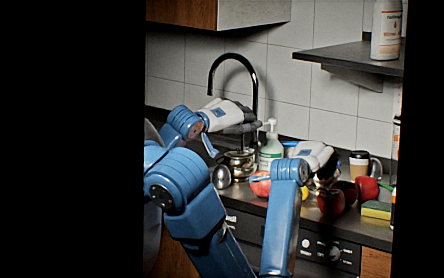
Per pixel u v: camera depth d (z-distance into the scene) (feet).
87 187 3.863
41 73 3.620
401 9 10.860
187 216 8.055
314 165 9.754
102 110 3.853
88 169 3.852
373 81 11.920
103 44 3.803
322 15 12.471
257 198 11.164
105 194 3.935
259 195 11.140
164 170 7.976
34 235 3.719
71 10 3.670
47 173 3.714
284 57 12.920
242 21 12.132
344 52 11.306
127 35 3.881
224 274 8.352
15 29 3.510
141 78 3.969
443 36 7.150
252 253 11.158
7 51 3.501
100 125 3.859
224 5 11.864
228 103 10.913
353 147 12.477
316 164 9.768
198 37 13.755
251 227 11.112
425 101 7.314
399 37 10.918
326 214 10.683
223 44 13.504
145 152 8.184
